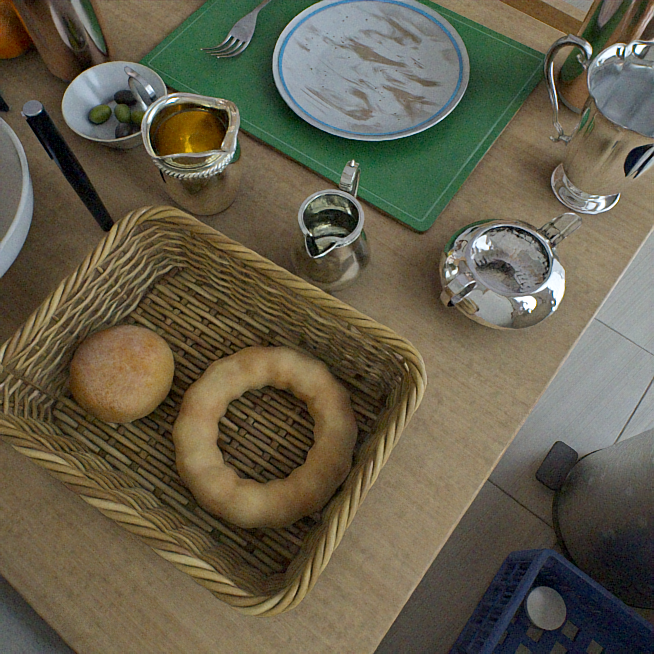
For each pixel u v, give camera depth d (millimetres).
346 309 393
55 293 395
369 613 384
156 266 468
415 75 560
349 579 392
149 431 425
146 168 530
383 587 390
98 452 421
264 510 373
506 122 543
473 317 433
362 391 438
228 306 468
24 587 391
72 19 504
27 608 437
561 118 552
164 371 413
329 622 382
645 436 889
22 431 362
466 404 440
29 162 532
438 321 468
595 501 949
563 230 451
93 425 428
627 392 1220
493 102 552
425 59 566
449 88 542
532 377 449
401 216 501
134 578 393
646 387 1225
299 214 418
